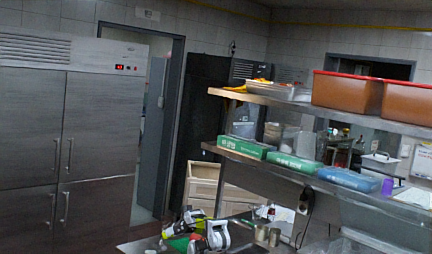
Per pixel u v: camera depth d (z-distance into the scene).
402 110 1.790
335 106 1.990
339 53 4.768
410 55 4.248
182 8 4.337
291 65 5.203
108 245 3.252
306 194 2.140
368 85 1.875
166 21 4.224
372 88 1.887
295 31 5.157
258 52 5.360
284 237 2.473
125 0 3.845
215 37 4.759
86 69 2.837
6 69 2.466
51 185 2.813
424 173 4.161
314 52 4.984
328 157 2.237
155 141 4.877
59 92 2.726
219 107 4.185
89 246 3.128
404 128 1.664
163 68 4.760
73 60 2.758
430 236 1.783
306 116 5.070
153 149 4.904
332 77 1.993
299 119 5.060
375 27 4.428
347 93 1.943
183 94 4.539
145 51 3.152
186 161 4.523
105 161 3.082
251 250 2.308
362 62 8.167
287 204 2.268
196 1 4.386
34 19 3.300
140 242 2.239
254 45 5.276
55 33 2.637
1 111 2.492
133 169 3.282
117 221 3.269
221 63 4.157
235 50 5.042
